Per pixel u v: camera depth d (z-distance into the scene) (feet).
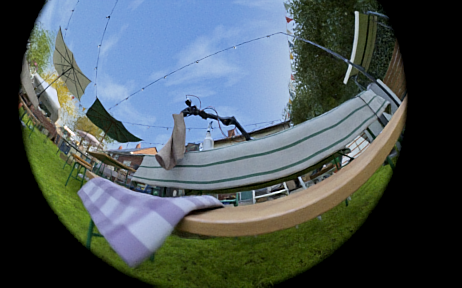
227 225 0.296
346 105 1.098
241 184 1.176
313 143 1.110
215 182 1.319
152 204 0.363
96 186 0.470
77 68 4.749
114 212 0.283
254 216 0.329
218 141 28.394
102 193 0.403
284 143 1.341
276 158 1.243
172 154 1.793
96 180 0.549
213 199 0.817
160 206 0.363
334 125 1.065
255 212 0.412
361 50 2.483
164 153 1.486
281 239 0.923
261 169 1.229
